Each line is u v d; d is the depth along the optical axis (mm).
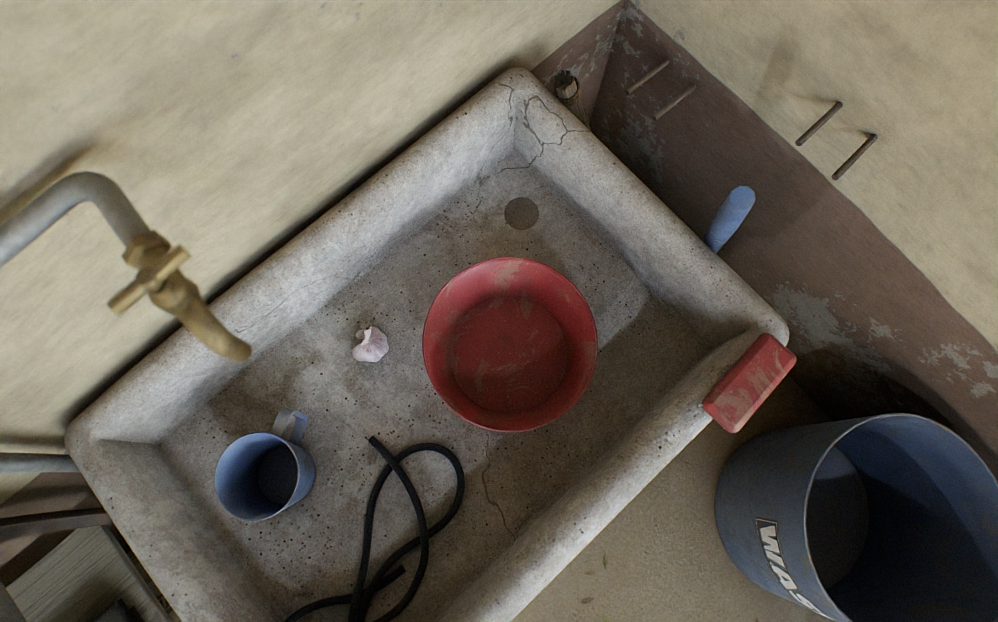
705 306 865
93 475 747
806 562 1006
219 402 925
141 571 1269
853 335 1189
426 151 861
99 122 493
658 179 1371
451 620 726
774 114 963
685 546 1415
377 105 773
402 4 661
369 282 975
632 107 1262
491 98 883
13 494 832
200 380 860
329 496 894
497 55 893
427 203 952
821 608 1050
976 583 1043
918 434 1134
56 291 603
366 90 733
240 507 801
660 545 1415
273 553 873
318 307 959
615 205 871
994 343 897
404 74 764
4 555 957
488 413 897
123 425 791
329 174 815
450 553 876
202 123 585
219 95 573
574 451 913
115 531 1242
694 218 1363
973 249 818
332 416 922
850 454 1432
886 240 949
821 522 1422
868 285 1056
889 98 771
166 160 586
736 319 821
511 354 945
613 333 958
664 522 1427
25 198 492
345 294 969
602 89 1305
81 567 966
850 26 745
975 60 652
